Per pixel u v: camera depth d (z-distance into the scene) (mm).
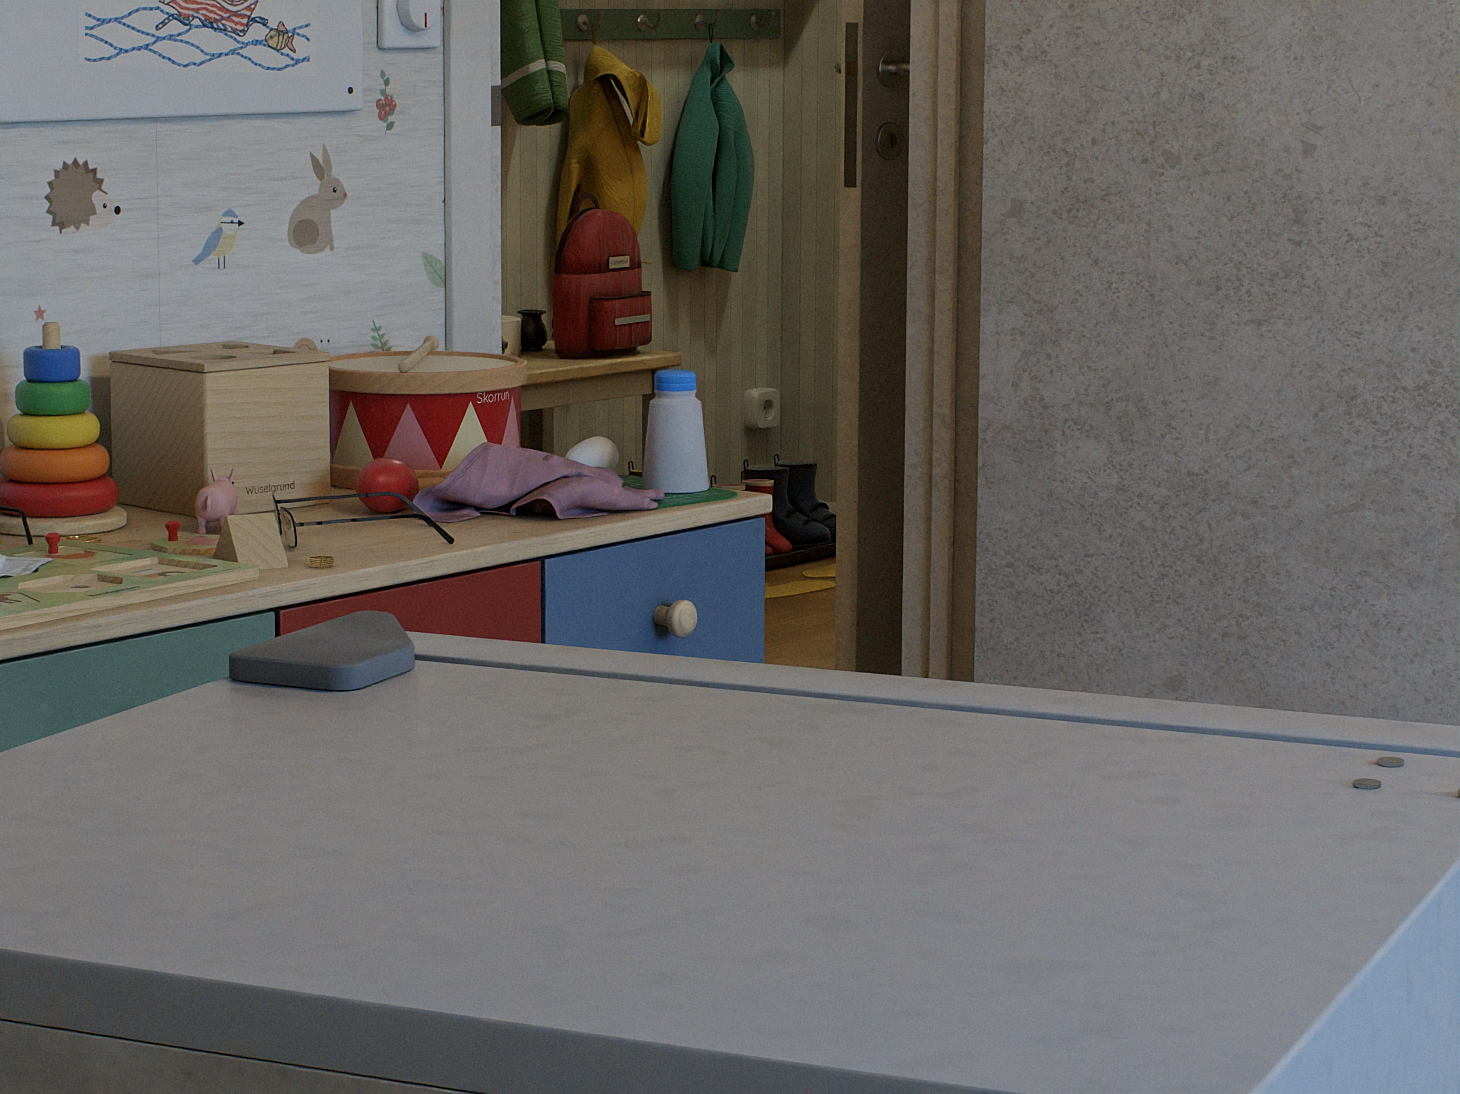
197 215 3089
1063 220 3999
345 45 3202
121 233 3018
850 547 4484
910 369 4230
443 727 1170
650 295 6300
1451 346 3709
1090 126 3960
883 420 4482
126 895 947
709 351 7002
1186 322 3912
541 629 2850
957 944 904
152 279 3054
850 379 4451
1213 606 3937
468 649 1312
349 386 3074
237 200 3128
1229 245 3865
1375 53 3721
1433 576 3757
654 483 3058
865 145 4396
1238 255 3859
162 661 2499
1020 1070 797
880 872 978
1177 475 3945
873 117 4400
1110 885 965
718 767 1112
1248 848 1008
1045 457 4055
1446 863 991
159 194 3050
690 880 968
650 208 6801
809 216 7110
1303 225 3803
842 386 4463
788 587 6384
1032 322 4043
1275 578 3881
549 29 6290
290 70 3147
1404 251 3730
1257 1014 842
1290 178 3806
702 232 6843
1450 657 3756
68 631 2418
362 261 3268
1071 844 1012
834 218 7071
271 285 3174
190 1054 873
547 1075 830
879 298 4449
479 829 1026
